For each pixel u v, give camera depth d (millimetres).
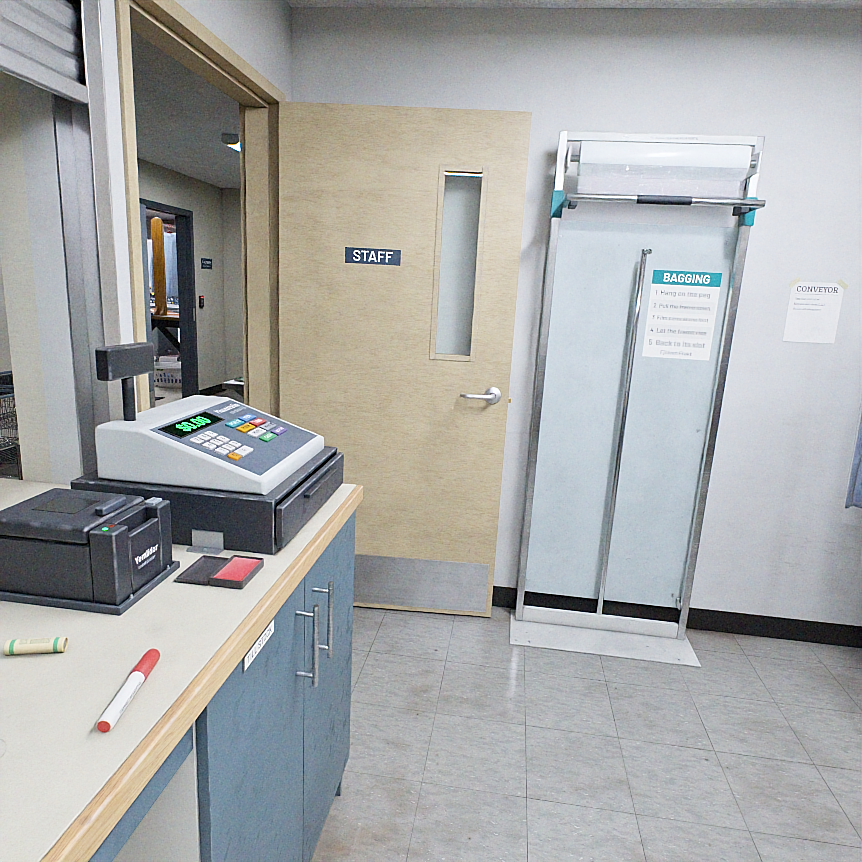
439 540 2639
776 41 2201
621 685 2291
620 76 2289
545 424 2588
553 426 2586
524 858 1566
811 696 2289
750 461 2531
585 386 2533
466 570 2661
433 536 2637
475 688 2226
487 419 2509
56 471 1421
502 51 2323
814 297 2365
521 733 2011
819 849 1641
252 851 1019
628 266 2411
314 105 2286
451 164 2302
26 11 1080
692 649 2545
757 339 2425
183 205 6520
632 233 2383
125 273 1513
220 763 865
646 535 2635
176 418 1227
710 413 2420
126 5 1419
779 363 2434
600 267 2425
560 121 2349
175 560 1045
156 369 7724
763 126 2264
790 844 1651
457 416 2514
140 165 5744
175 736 695
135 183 1505
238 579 988
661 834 1660
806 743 2039
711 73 2249
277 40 2280
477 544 2633
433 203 2337
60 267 1312
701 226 2346
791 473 2520
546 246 2453
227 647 828
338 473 1440
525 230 2450
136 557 930
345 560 1484
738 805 1770
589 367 2514
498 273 2379
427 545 2648
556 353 2519
